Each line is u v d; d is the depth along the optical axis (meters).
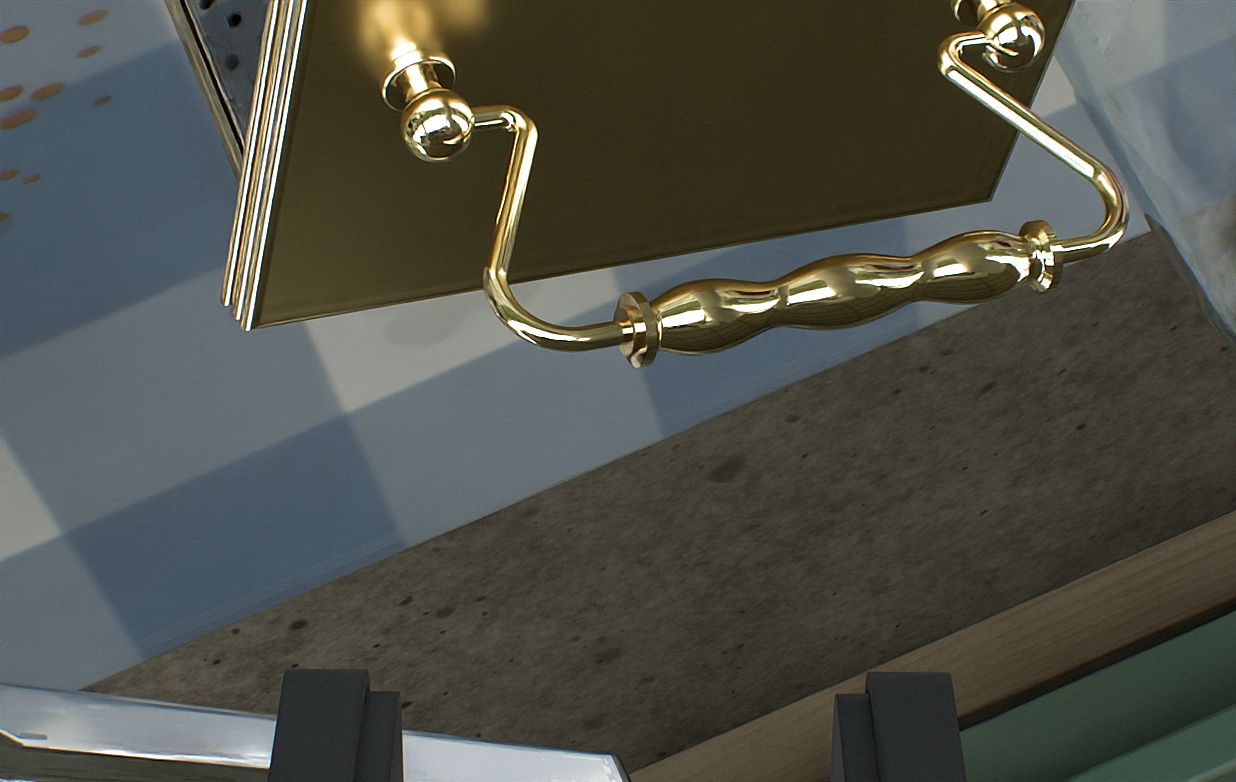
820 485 2.306
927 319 0.716
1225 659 1.971
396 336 0.648
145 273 0.604
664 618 2.373
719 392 0.708
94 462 0.644
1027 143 0.677
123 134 0.571
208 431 0.650
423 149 0.353
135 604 0.689
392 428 0.673
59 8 0.541
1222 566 2.265
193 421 0.645
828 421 2.242
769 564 2.368
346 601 2.194
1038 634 2.261
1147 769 1.813
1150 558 2.276
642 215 0.395
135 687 2.181
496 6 0.355
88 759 0.533
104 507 0.657
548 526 2.215
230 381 0.639
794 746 2.248
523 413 0.686
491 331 0.659
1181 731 1.821
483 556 2.214
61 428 0.631
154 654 0.707
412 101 0.353
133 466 0.650
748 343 0.697
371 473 0.683
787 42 0.379
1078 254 0.362
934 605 2.514
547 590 2.280
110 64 0.556
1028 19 0.378
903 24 0.384
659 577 2.324
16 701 0.508
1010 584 2.533
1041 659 2.251
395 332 0.647
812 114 0.392
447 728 2.382
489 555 2.216
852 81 0.389
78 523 0.658
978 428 2.326
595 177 0.386
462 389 0.671
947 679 0.205
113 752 0.513
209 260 0.607
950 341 2.220
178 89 0.567
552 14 0.359
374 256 0.382
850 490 2.328
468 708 2.370
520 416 0.687
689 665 2.443
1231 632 1.979
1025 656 2.254
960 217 0.689
